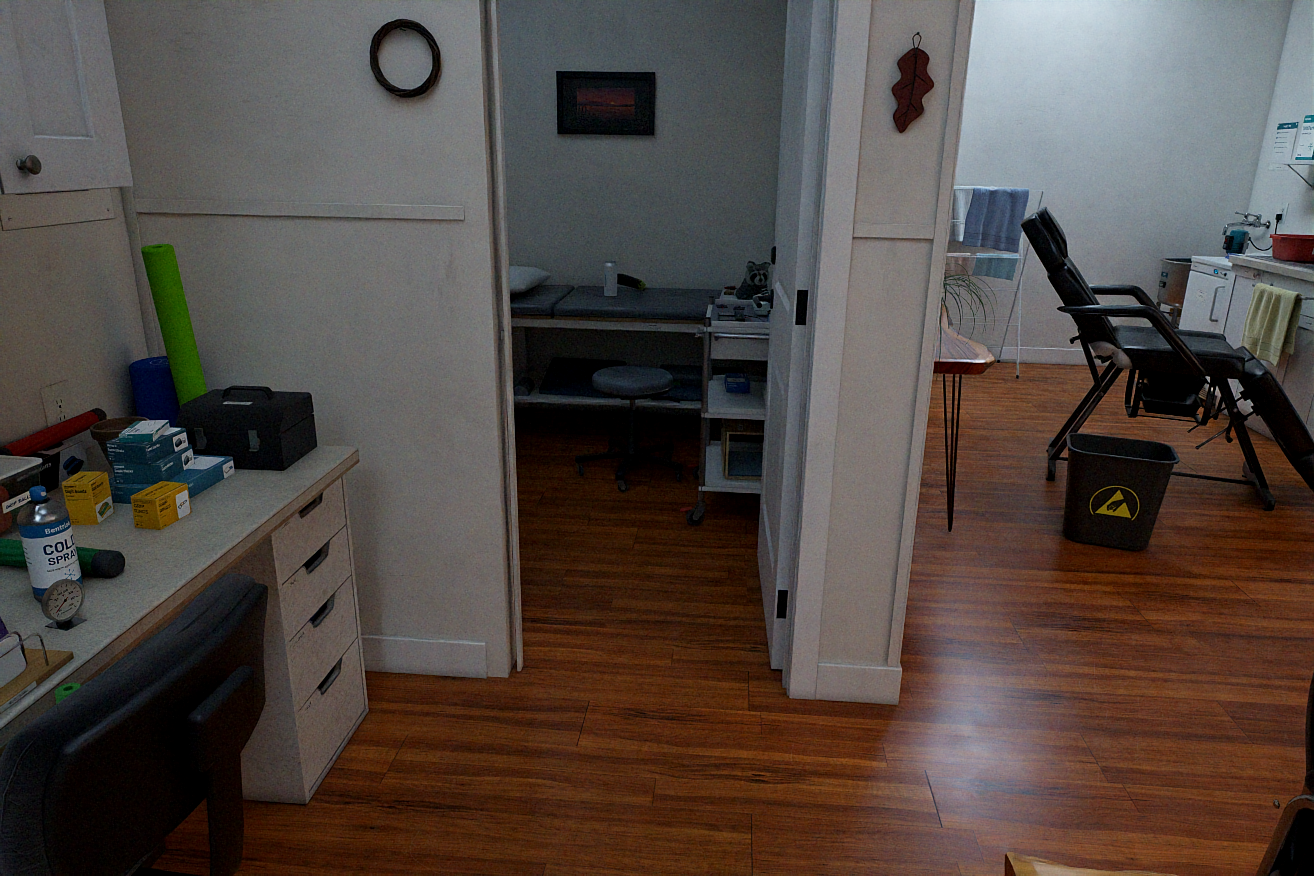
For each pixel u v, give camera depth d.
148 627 1.364
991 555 3.305
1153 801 2.057
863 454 2.204
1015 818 1.997
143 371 2.123
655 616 2.832
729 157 4.551
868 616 2.339
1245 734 2.303
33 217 1.886
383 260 2.157
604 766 2.142
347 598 2.171
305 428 2.037
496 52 2.018
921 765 2.165
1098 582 3.110
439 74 2.014
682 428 4.742
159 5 2.019
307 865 1.833
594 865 1.846
